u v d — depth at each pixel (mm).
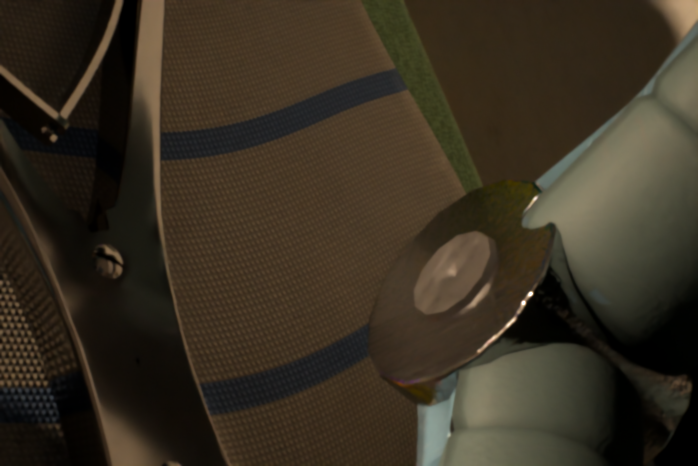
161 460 228
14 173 232
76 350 226
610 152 73
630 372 75
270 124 313
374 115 342
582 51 479
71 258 233
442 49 524
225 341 276
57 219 235
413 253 83
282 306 291
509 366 71
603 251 72
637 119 73
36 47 271
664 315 72
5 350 237
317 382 290
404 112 351
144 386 233
